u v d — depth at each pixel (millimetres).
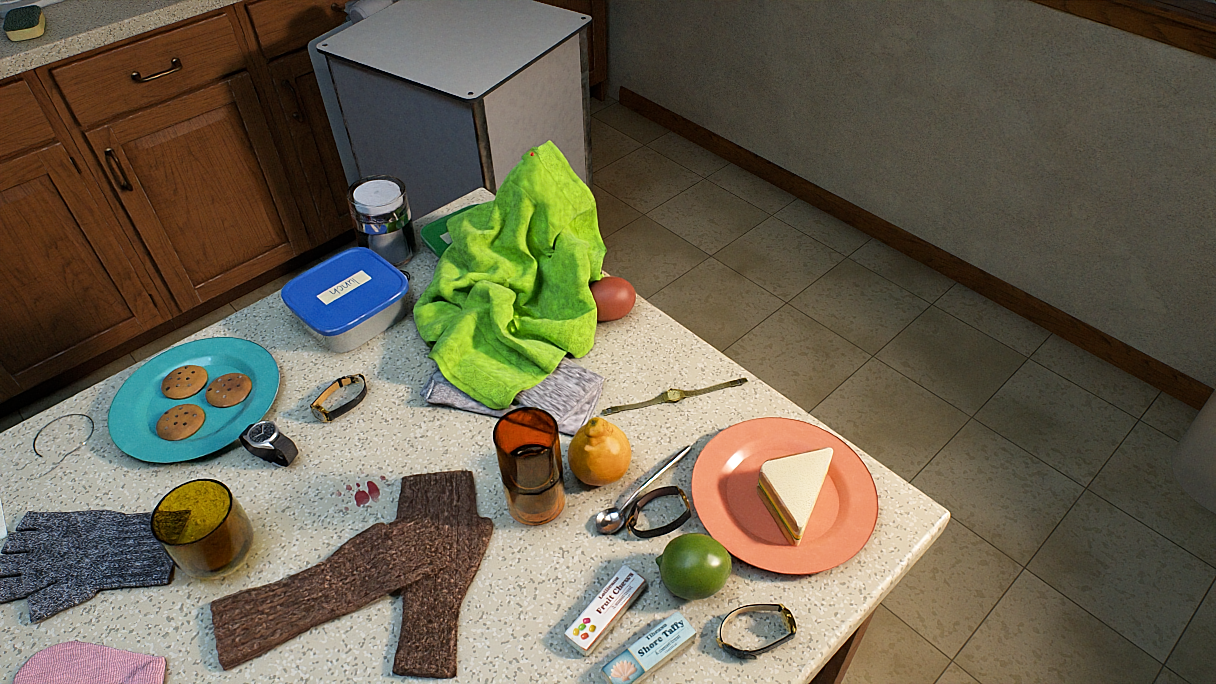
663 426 959
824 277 2507
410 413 980
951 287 2464
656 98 3102
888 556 834
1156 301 2064
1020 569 1809
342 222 2497
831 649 772
